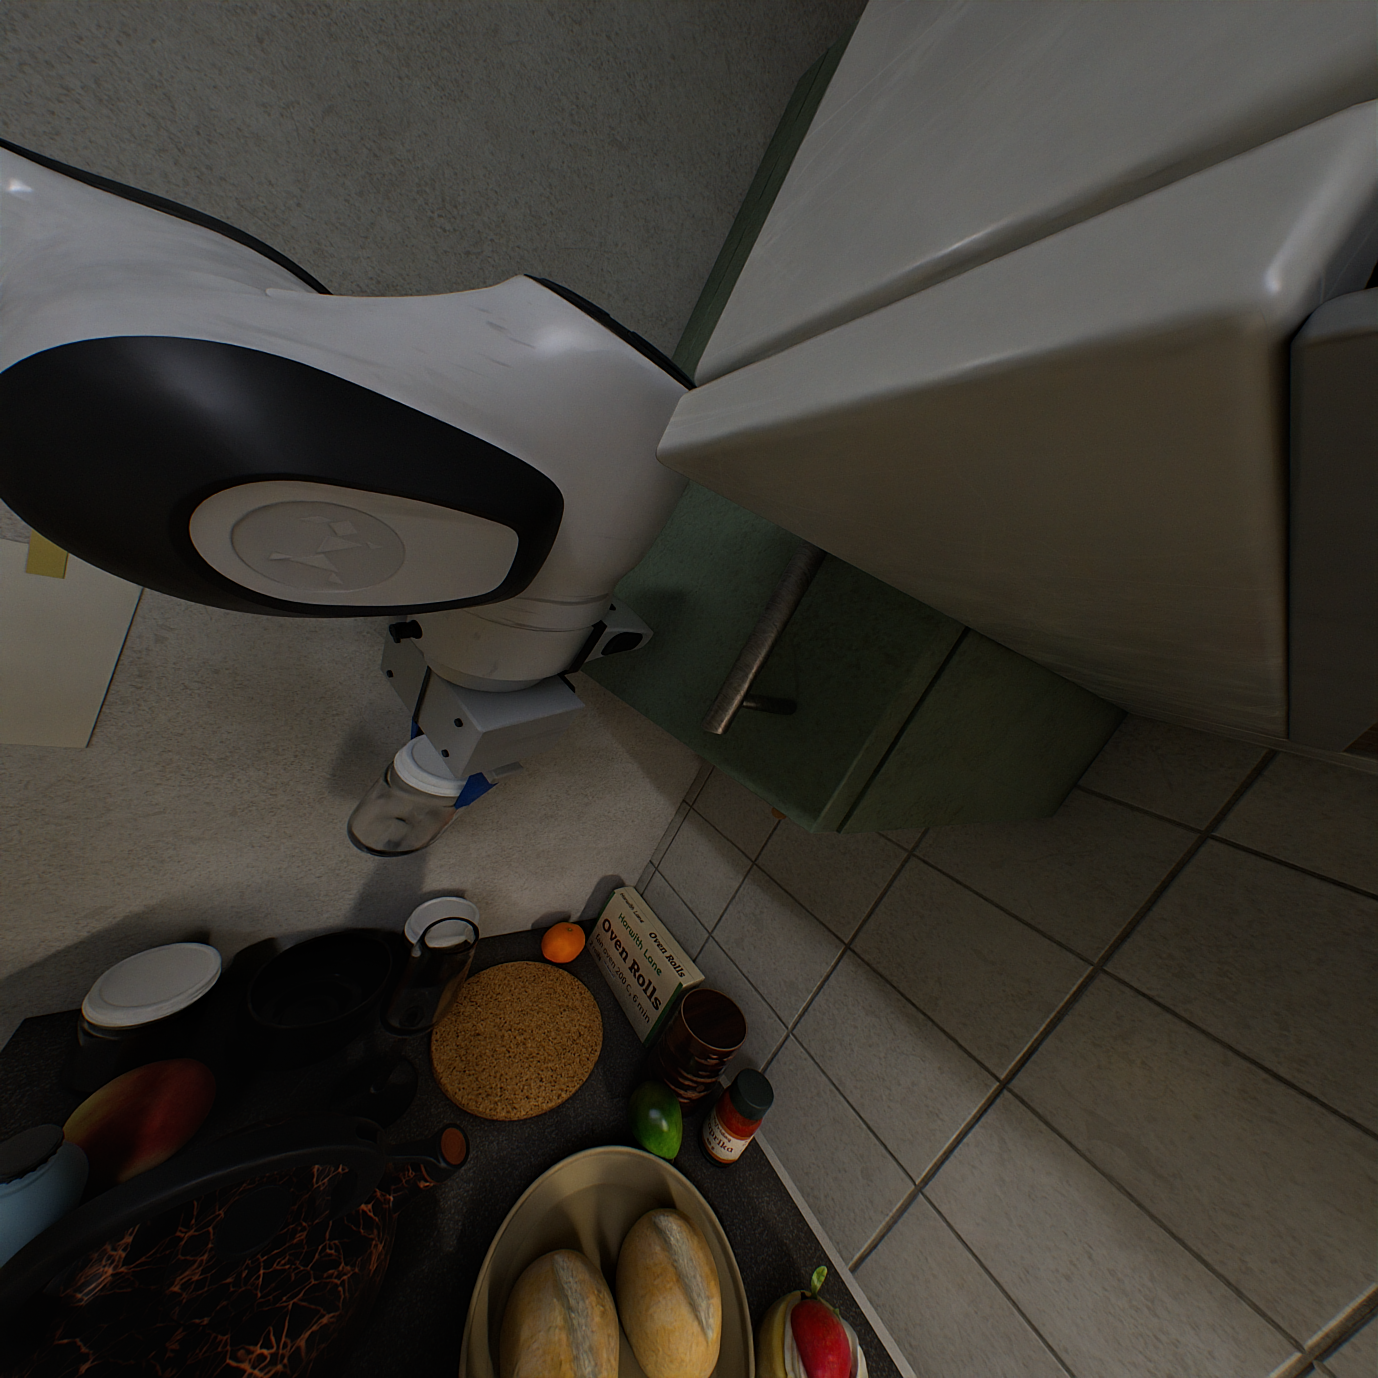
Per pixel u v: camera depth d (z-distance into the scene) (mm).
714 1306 331
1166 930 319
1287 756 301
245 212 290
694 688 278
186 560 101
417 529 118
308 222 304
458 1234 358
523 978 590
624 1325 328
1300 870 285
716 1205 423
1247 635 87
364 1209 288
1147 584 76
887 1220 391
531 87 329
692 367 406
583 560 174
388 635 275
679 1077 479
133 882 410
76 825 374
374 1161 276
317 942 498
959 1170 365
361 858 507
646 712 310
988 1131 359
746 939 574
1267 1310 254
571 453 137
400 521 114
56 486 87
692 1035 476
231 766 410
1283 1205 259
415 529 117
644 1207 403
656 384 132
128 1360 218
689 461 82
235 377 86
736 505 298
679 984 540
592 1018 563
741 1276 381
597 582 193
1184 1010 304
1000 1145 352
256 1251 252
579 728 580
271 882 470
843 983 472
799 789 202
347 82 288
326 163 298
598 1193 403
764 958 547
